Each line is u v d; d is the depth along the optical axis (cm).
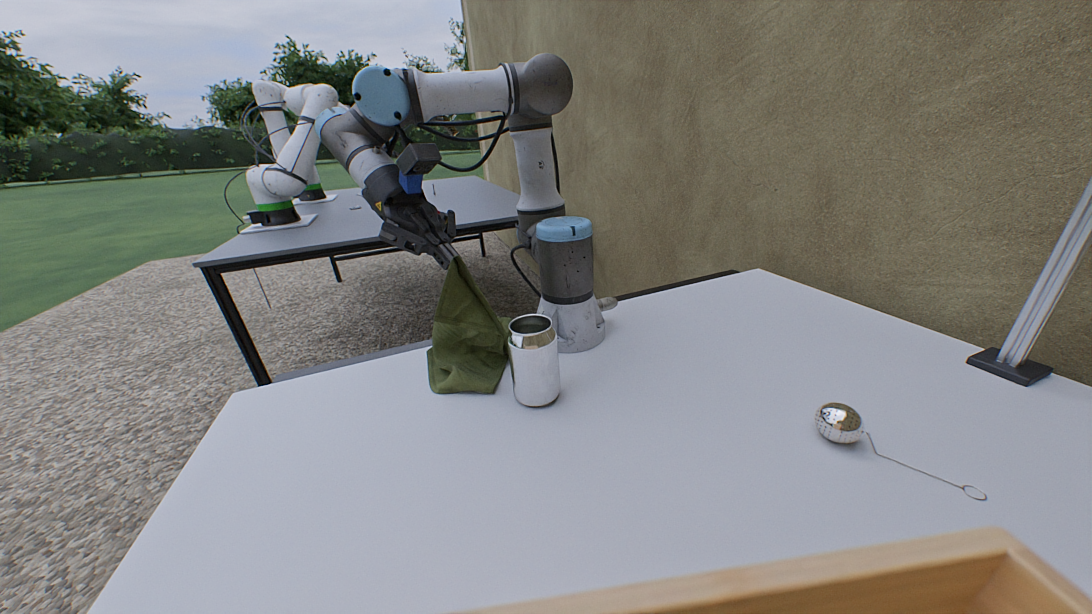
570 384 53.3
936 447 39.6
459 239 334.8
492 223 153.1
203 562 33.4
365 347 208.6
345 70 3289.8
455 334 57.6
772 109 83.7
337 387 56.2
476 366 58.7
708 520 34.0
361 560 32.7
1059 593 8.7
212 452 45.6
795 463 38.9
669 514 34.7
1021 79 49.9
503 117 53.4
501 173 341.3
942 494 34.8
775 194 87.2
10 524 119.5
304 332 230.2
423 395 53.1
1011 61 50.4
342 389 55.6
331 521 36.2
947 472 36.9
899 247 66.5
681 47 105.3
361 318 243.4
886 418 43.7
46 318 279.3
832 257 77.9
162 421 161.3
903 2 59.4
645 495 36.6
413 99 45.4
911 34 59.3
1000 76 51.6
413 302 262.0
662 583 9.4
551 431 45.2
